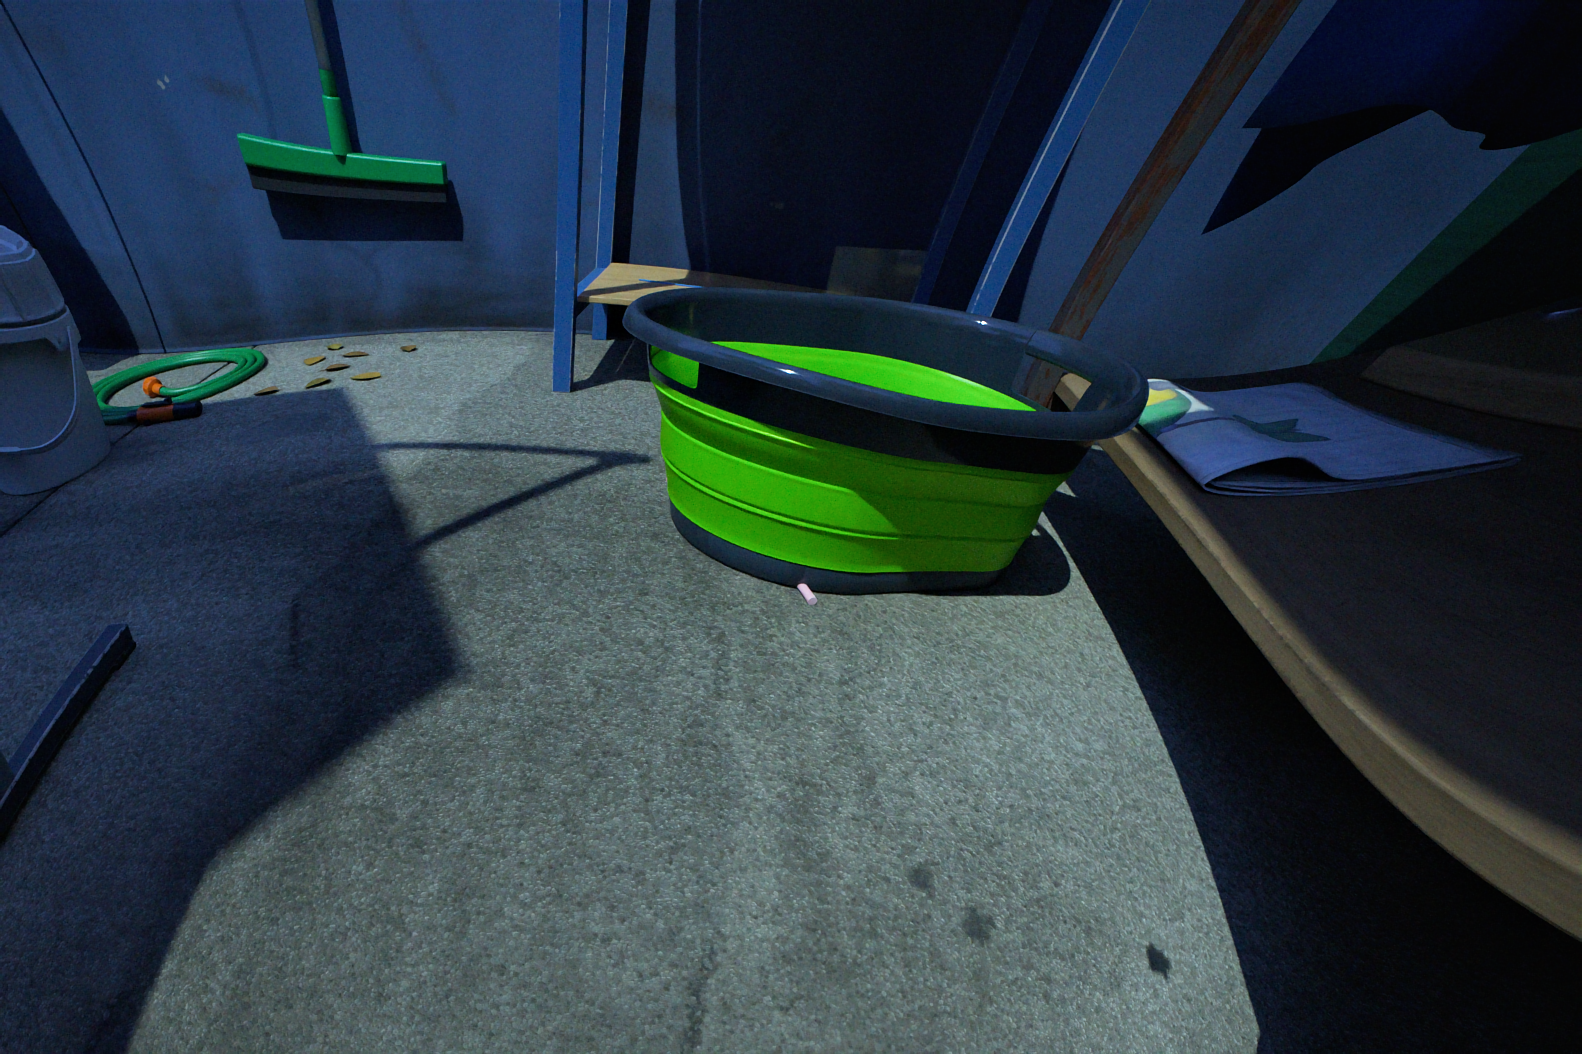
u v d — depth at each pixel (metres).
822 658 0.705
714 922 0.545
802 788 0.614
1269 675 0.799
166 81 1.101
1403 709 0.420
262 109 1.088
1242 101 0.973
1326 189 1.021
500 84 1.013
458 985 0.515
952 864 0.580
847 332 0.774
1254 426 0.703
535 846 0.575
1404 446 0.643
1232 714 0.744
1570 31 0.739
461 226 1.151
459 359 1.206
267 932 0.531
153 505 0.902
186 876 0.555
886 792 0.616
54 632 0.740
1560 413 0.642
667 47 0.965
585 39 0.730
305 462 0.936
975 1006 0.515
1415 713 0.417
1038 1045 0.499
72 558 0.838
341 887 0.552
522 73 1.002
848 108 0.976
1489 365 0.695
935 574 0.762
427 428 0.988
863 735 0.651
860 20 0.936
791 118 0.987
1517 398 0.667
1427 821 0.378
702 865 0.570
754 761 0.627
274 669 0.678
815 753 0.635
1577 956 0.552
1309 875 0.602
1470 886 0.597
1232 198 0.789
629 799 0.601
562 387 1.073
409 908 0.545
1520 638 0.459
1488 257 0.995
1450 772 0.383
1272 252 1.051
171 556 0.809
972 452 0.580
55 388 0.897
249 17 1.038
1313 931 0.563
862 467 0.602
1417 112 0.821
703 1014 0.509
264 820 0.583
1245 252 1.049
